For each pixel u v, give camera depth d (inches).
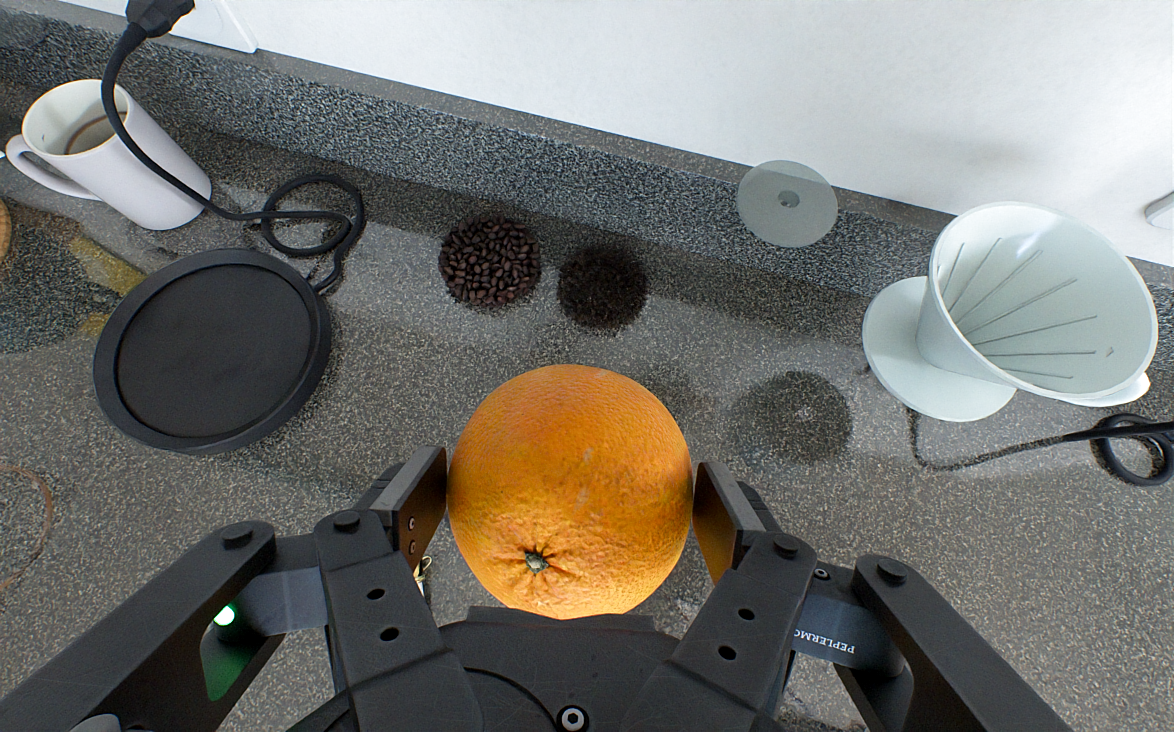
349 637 2.59
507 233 17.82
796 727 13.53
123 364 15.78
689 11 11.26
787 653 3.12
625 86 13.53
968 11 9.81
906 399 12.35
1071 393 9.47
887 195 14.50
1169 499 15.83
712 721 2.14
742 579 3.22
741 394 16.63
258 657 3.61
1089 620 14.60
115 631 2.78
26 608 14.00
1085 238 10.80
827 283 17.88
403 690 2.20
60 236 17.95
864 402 16.64
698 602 14.49
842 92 12.03
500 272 17.07
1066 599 14.77
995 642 14.34
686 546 15.00
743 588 3.14
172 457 15.48
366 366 16.62
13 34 17.47
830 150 13.62
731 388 16.69
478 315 17.34
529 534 4.62
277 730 13.21
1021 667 14.15
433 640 2.60
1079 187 12.62
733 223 16.29
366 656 2.48
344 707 2.46
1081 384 9.95
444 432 15.95
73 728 2.25
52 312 16.97
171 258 17.77
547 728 2.41
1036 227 11.10
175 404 15.40
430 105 15.33
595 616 3.20
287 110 17.21
